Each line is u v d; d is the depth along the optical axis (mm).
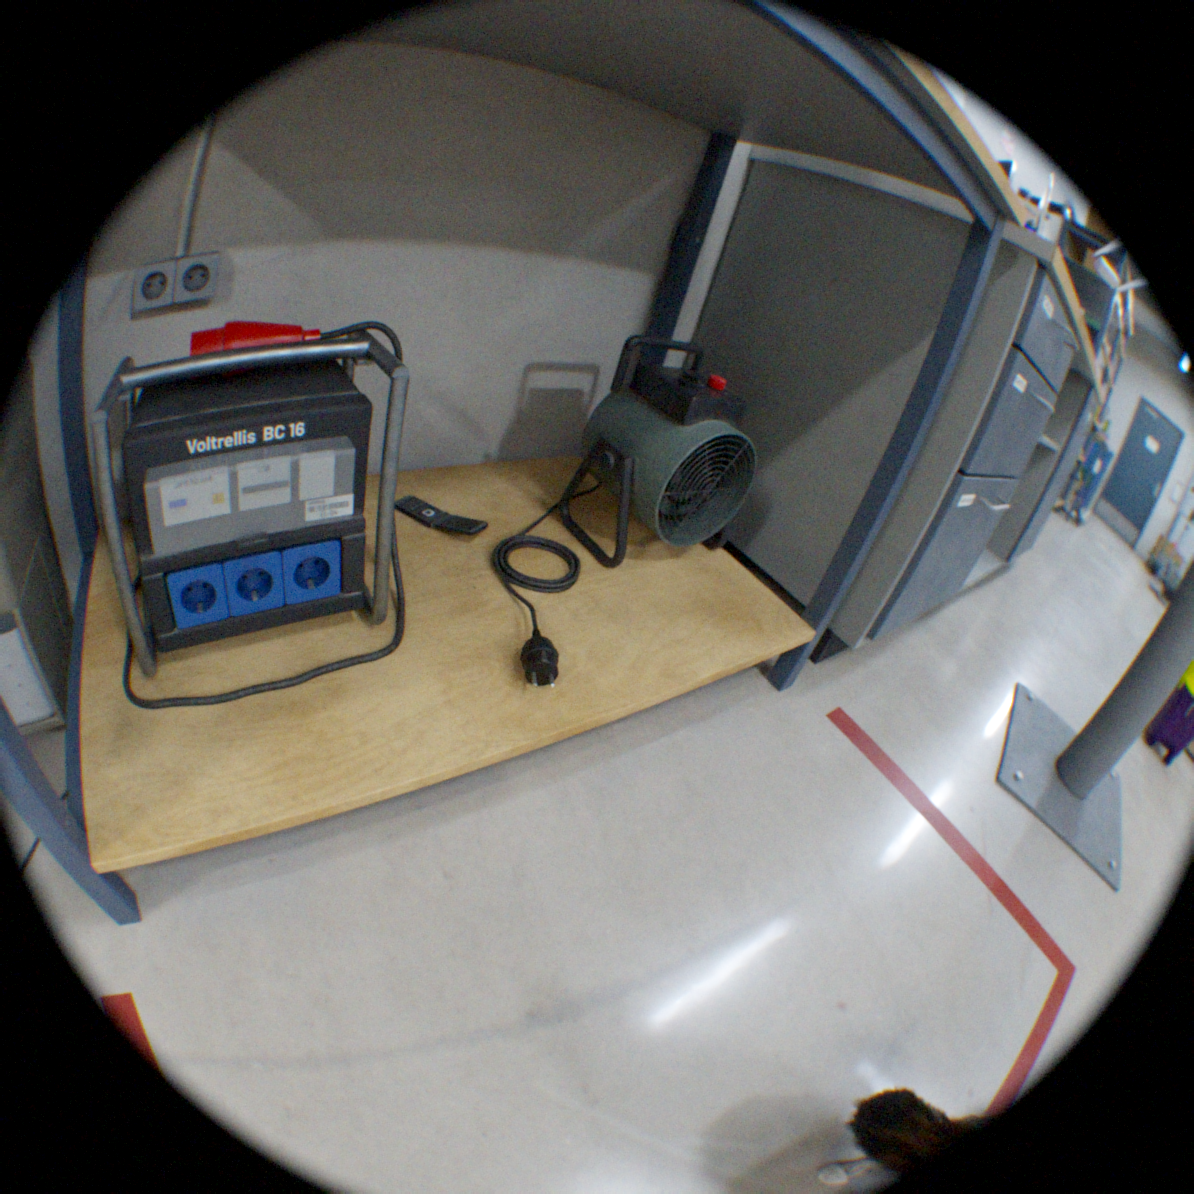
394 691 588
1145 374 4598
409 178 619
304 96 424
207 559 455
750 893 658
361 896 530
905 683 1110
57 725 469
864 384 863
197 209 455
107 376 516
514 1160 340
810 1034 507
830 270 842
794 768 848
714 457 852
